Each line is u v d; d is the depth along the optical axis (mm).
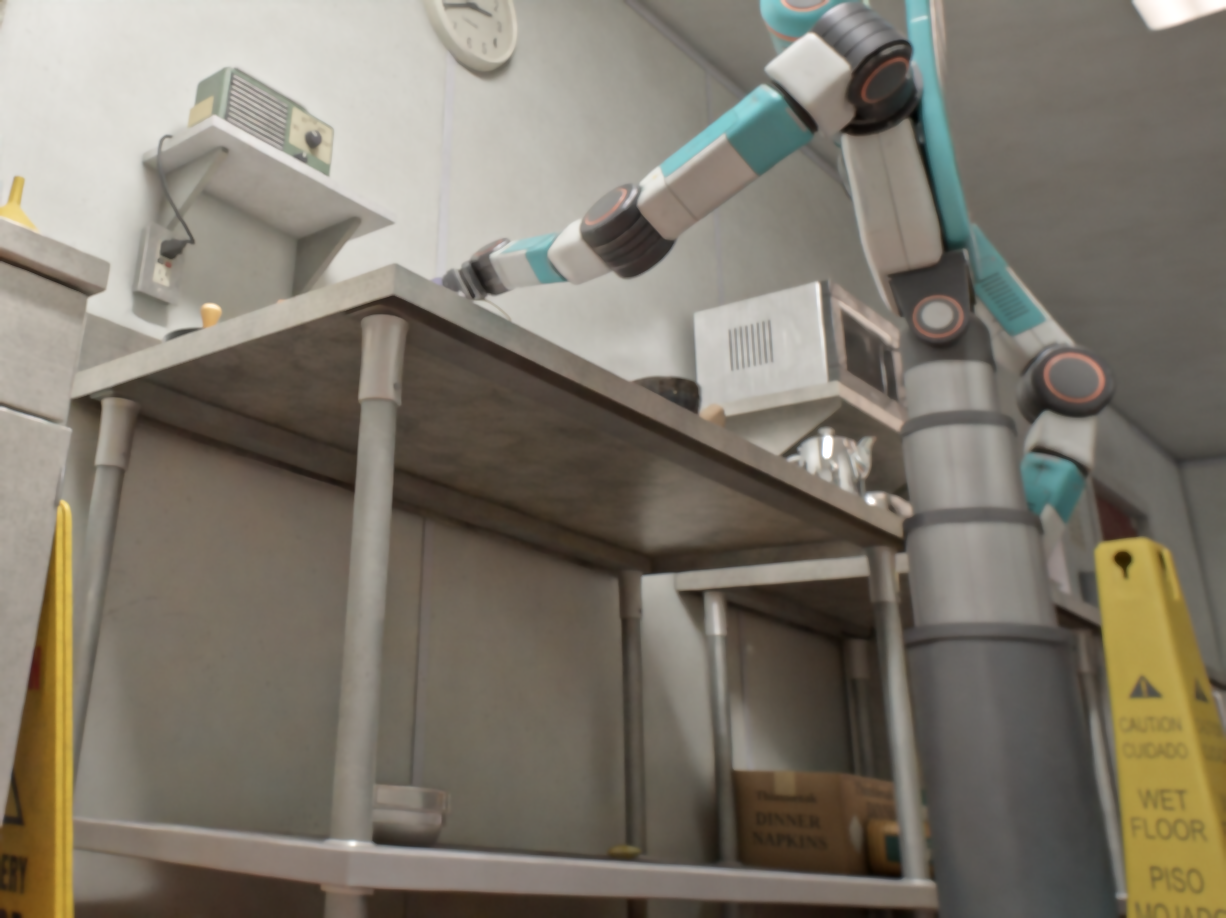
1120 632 2355
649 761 2675
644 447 1833
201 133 1974
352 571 1314
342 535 2191
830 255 4169
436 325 1472
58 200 1938
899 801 2099
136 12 2163
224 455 2045
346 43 2570
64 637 1300
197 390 1860
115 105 2073
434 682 2261
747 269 3675
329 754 2038
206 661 1910
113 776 1744
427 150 2676
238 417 1944
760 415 3072
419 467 2161
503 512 2363
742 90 3981
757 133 1450
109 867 1703
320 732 2037
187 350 1636
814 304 3030
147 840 1387
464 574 2400
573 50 3259
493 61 2888
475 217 2740
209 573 1959
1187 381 5970
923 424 1374
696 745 2822
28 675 1316
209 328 1616
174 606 1894
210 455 2023
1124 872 2751
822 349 2971
